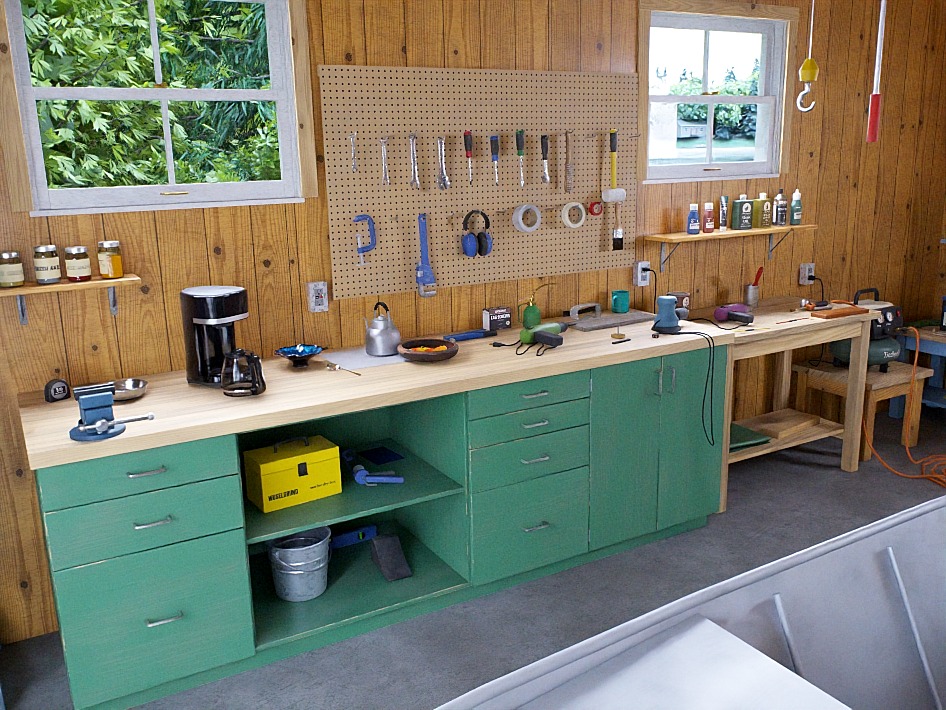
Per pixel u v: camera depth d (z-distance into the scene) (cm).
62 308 288.7
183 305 284.6
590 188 385.4
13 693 273.2
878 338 449.3
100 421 230.2
